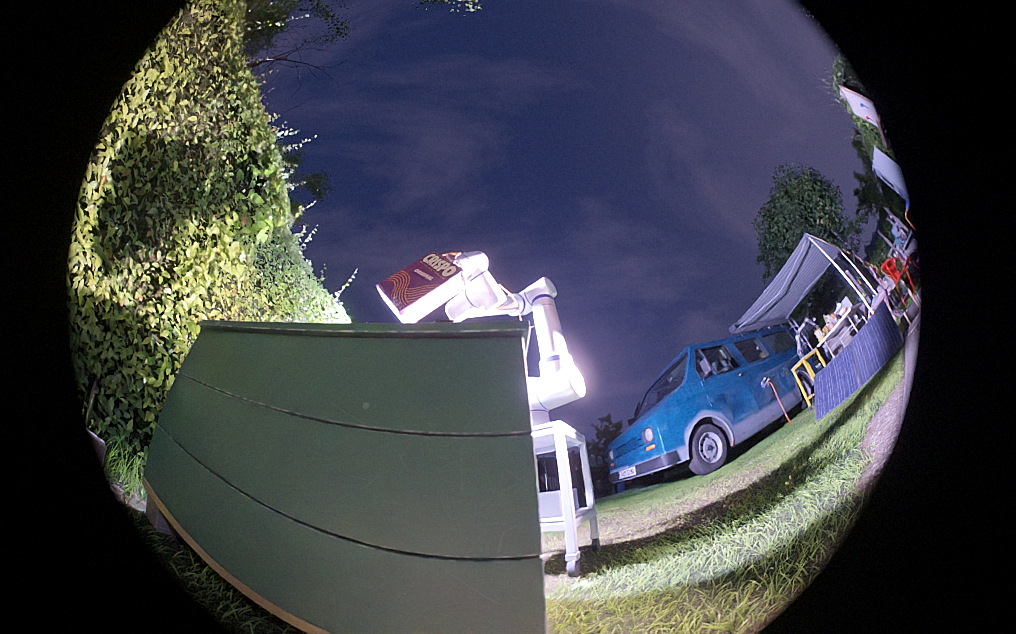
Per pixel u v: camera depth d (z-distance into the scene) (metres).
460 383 0.321
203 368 0.290
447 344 0.366
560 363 1.054
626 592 0.241
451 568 0.155
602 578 0.362
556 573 0.475
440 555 0.166
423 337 0.380
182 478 0.120
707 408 2.197
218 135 0.484
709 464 1.748
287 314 1.154
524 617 0.110
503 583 0.143
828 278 3.347
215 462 0.174
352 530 0.173
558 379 0.994
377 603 0.110
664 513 0.884
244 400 0.274
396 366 0.338
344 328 0.372
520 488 0.223
